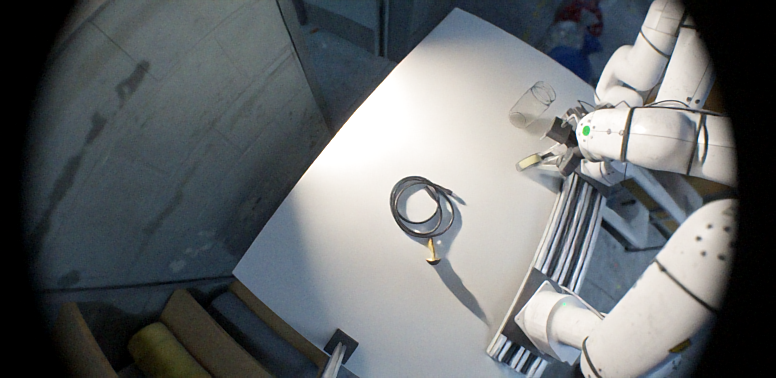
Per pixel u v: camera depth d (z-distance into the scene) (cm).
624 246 124.6
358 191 52.4
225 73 52.2
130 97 33.4
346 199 51.9
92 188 33.2
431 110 58.7
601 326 18.4
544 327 34.3
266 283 46.6
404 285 46.8
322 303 45.7
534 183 53.2
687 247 10.6
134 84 32.8
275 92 73.7
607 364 15.7
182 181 57.8
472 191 52.5
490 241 49.3
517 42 68.2
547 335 33.5
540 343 36.5
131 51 28.8
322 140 126.2
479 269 47.6
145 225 51.2
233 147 70.9
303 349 102.3
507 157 55.1
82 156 28.8
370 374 41.6
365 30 145.7
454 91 60.6
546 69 64.9
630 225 115.0
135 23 26.5
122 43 26.5
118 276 47.3
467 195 52.2
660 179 79.9
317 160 54.6
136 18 26.1
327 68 162.5
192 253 76.1
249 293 109.5
